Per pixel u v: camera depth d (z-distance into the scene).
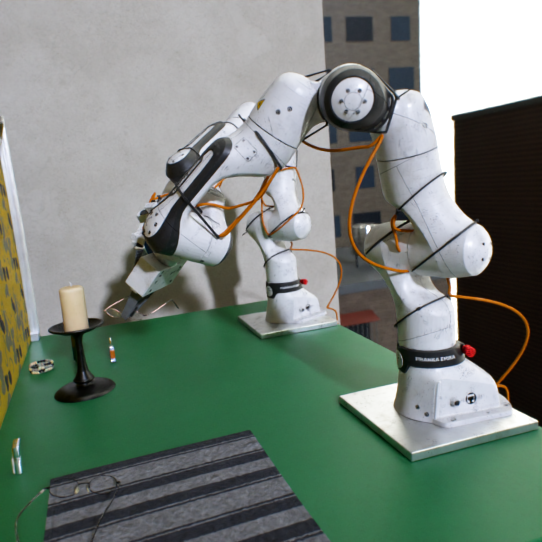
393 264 1.045
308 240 2.506
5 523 0.872
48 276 2.162
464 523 0.776
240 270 2.418
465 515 0.793
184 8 2.192
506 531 0.756
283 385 1.321
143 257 1.140
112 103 2.152
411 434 0.998
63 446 1.108
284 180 1.765
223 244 1.057
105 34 2.112
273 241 1.823
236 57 2.284
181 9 2.189
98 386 1.381
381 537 0.758
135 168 2.212
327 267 2.557
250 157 0.958
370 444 1.008
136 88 2.173
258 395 1.273
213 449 1.029
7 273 1.619
